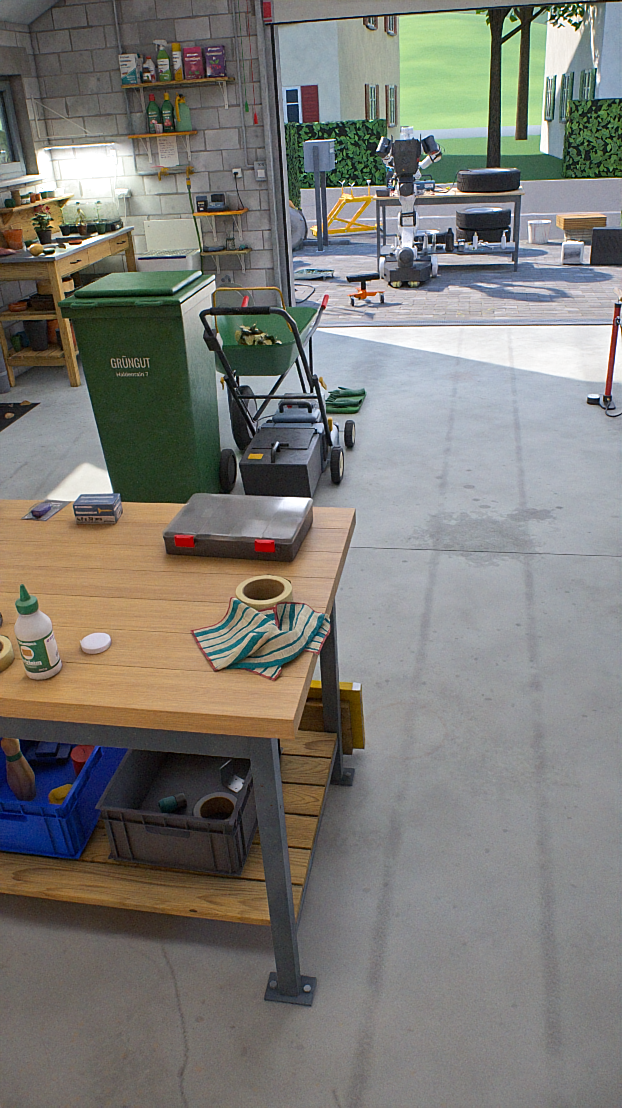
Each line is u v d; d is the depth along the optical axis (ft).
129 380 10.874
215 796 6.144
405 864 6.454
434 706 8.119
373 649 9.018
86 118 20.035
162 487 11.647
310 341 15.944
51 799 6.182
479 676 8.497
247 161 19.907
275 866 4.886
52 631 4.498
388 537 11.294
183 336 10.517
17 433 15.922
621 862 6.344
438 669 8.639
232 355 13.802
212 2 18.365
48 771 6.698
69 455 14.712
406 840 6.665
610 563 10.356
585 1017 5.278
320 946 5.857
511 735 7.689
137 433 11.266
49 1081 5.097
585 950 5.703
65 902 6.300
